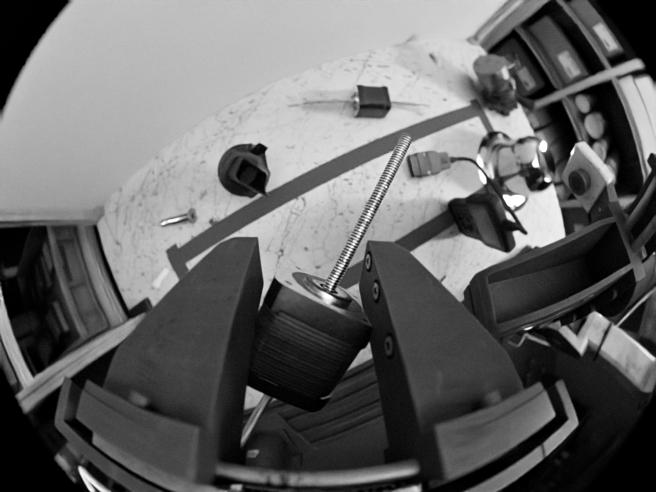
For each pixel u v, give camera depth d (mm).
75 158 150
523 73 649
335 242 341
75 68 57
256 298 87
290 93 321
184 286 64
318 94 326
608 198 65
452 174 355
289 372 79
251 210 327
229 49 195
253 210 327
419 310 65
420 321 62
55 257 256
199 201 317
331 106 329
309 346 78
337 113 331
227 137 316
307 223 336
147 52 120
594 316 165
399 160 95
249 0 133
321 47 274
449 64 344
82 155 159
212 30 150
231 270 72
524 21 516
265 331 78
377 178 342
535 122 722
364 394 319
